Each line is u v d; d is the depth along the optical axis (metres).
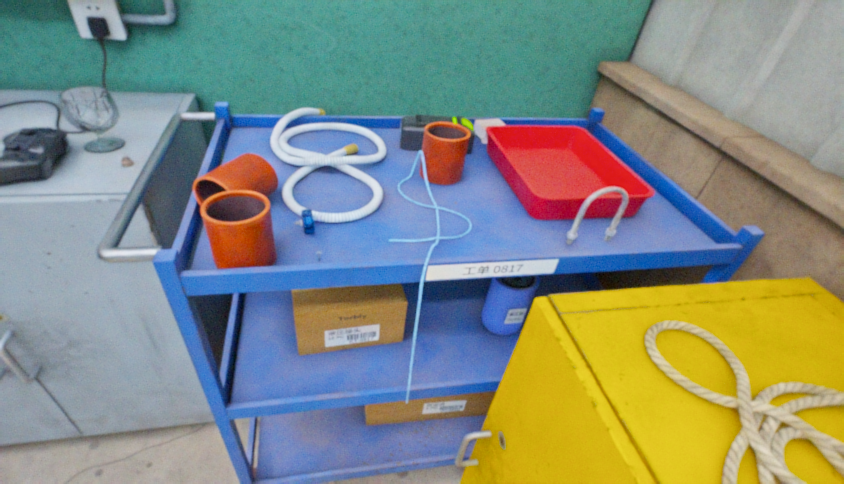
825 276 0.741
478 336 1.039
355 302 0.907
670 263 0.749
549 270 0.708
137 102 1.058
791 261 0.793
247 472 0.999
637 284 1.187
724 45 0.987
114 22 0.974
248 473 1.005
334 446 1.167
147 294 0.900
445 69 1.203
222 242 0.590
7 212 0.732
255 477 1.131
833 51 0.781
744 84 0.929
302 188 0.835
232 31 1.056
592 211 0.815
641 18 1.199
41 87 1.067
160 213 0.844
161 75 1.094
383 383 0.919
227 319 1.373
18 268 0.807
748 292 0.676
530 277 0.975
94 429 1.181
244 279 0.613
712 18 1.013
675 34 1.119
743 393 0.497
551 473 0.609
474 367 0.969
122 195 0.760
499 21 1.143
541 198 0.769
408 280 0.669
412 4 1.082
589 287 1.214
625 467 0.454
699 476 0.445
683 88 1.103
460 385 0.901
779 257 0.814
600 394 0.513
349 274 0.640
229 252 0.600
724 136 0.891
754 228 0.750
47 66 1.040
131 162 0.829
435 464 1.145
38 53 1.020
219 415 0.826
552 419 0.599
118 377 1.056
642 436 0.474
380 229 0.754
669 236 0.810
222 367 0.886
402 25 1.110
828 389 0.530
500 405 0.780
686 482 0.439
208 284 0.608
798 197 0.757
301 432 1.189
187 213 0.700
